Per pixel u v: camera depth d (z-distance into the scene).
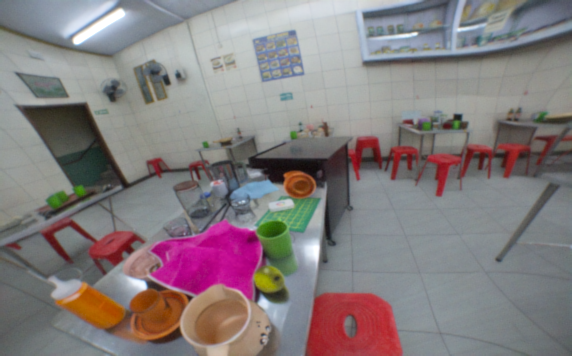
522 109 2.018
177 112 3.439
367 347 0.418
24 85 2.050
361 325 0.486
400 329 0.716
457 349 0.601
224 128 3.390
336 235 1.486
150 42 2.781
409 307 0.813
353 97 2.613
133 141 3.744
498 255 0.914
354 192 2.137
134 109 3.637
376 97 2.531
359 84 2.495
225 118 3.280
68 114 3.410
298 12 2.131
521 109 2.021
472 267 0.933
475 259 0.980
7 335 0.911
